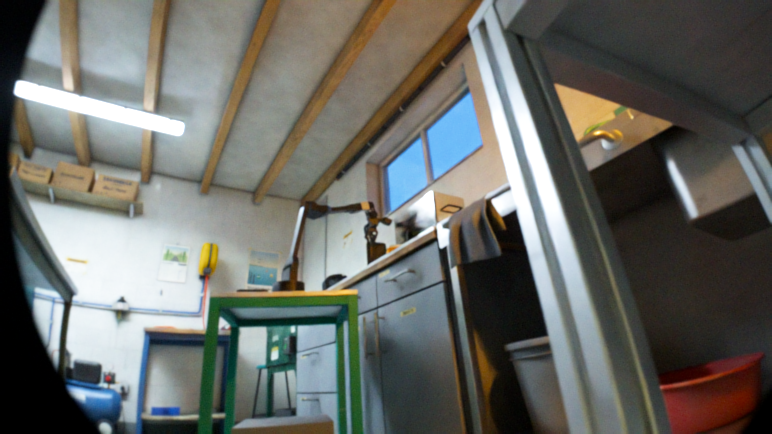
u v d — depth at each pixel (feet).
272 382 9.646
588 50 1.181
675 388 2.110
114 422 7.380
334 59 8.671
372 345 4.815
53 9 6.091
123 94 8.625
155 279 10.501
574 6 1.073
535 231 0.770
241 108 9.747
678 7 1.094
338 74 8.465
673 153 2.371
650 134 2.382
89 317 8.908
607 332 0.598
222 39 7.730
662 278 3.825
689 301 3.537
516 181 0.848
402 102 9.576
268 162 12.193
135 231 10.742
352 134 11.356
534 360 3.068
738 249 3.262
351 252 10.432
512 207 3.266
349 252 10.542
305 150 11.829
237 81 8.248
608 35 1.186
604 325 0.603
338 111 10.336
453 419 3.343
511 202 3.288
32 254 2.949
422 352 3.944
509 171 0.876
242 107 9.718
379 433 4.251
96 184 9.964
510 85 0.913
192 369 9.977
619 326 0.639
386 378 4.388
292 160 12.253
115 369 8.734
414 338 4.114
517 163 0.852
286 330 8.150
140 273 10.310
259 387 10.840
